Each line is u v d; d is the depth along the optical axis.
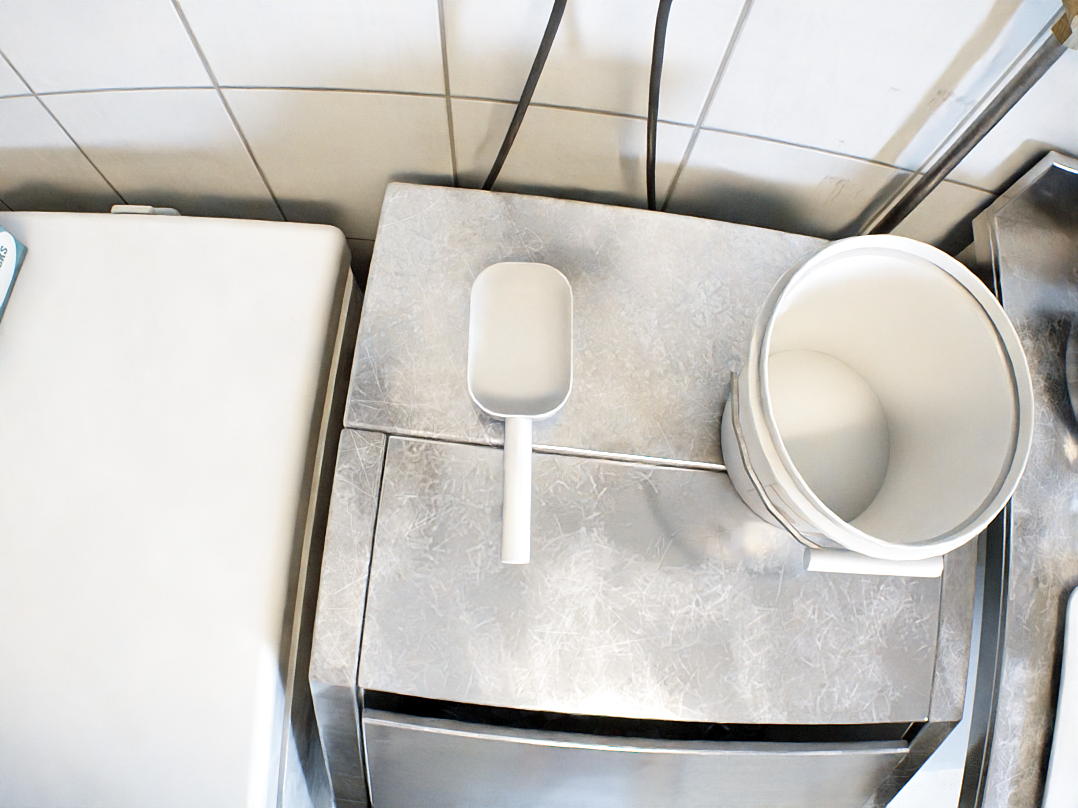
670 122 0.600
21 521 0.554
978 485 0.429
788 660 0.528
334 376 0.655
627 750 0.528
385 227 0.595
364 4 0.494
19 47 0.527
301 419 0.583
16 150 0.706
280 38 0.534
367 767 0.569
